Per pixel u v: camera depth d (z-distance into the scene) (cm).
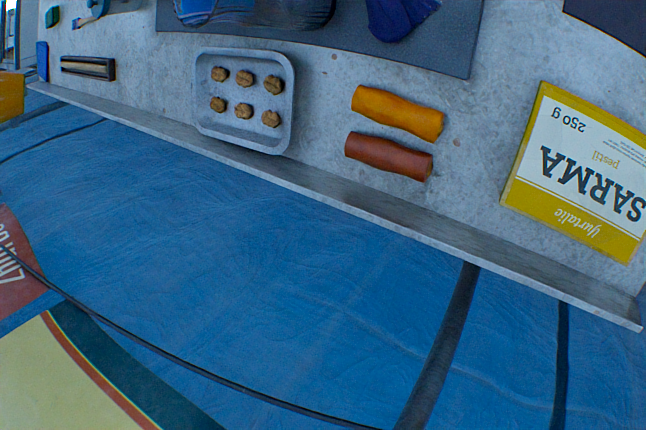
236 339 59.5
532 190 36.0
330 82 48.5
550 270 39.5
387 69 43.6
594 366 55.4
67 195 92.3
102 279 64.4
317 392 52.4
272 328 61.4
